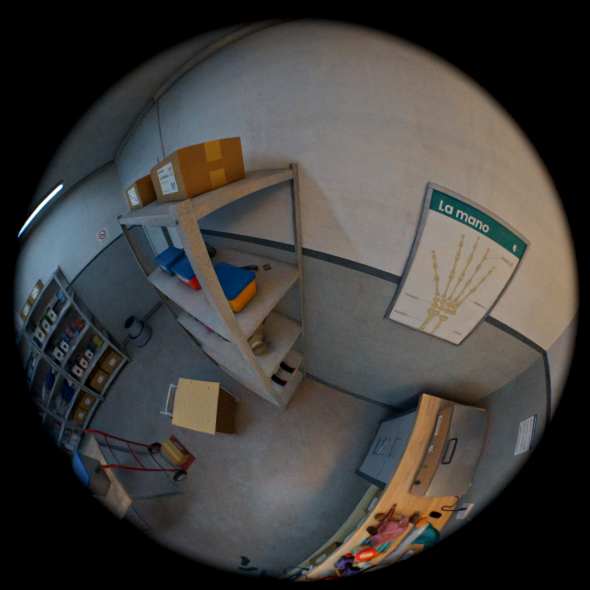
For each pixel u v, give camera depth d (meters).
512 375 0.436
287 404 1.675
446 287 0.519
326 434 1.425
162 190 0.389
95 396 1.192
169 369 1.920
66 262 0.868
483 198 0.255
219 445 1.327
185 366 1.968
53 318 0.637
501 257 0.303
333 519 0.700
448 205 0.350
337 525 0.629
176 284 0.822
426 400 0.799
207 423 1.052
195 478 0.988
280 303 1.159
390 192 0.440
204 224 0.999
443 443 0.479
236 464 1.193
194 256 0.330
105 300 1.669
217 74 0.244
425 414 0.738
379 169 0.406
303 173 0.534
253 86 0.301
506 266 0.301
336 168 0.471
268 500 0.910
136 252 0.789
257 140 0.493
